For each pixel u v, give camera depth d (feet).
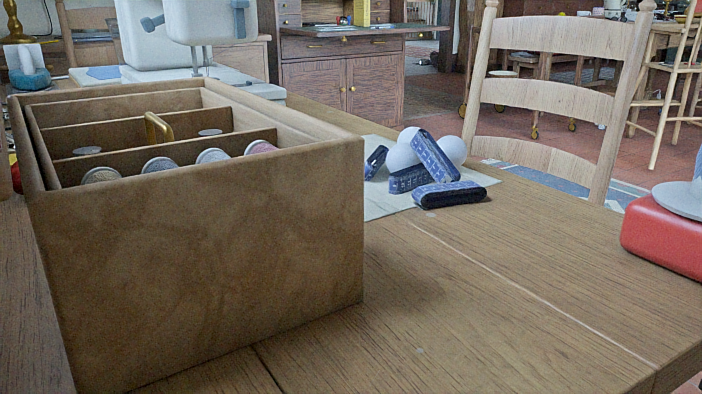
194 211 0.899
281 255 1.036
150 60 2.951
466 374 0.987
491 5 3.805
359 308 1.191
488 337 1.091
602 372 0.991
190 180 0.877
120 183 0.818
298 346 1.065
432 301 1.217
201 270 0.944
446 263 1.386
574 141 11.417
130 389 0.940
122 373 0.920
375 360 1.024
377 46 10.365
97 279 0.841
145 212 0.851
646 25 3.028
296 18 9.771
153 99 1.688
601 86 17.843
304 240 1.057
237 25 2.238
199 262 0.937
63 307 0.825
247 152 1.203
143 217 0.851
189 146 1.193
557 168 3.645
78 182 1.082
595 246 1.476
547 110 3.673
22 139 1.047
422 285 1.283
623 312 1.174
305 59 9.627
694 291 1.255
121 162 1.118
